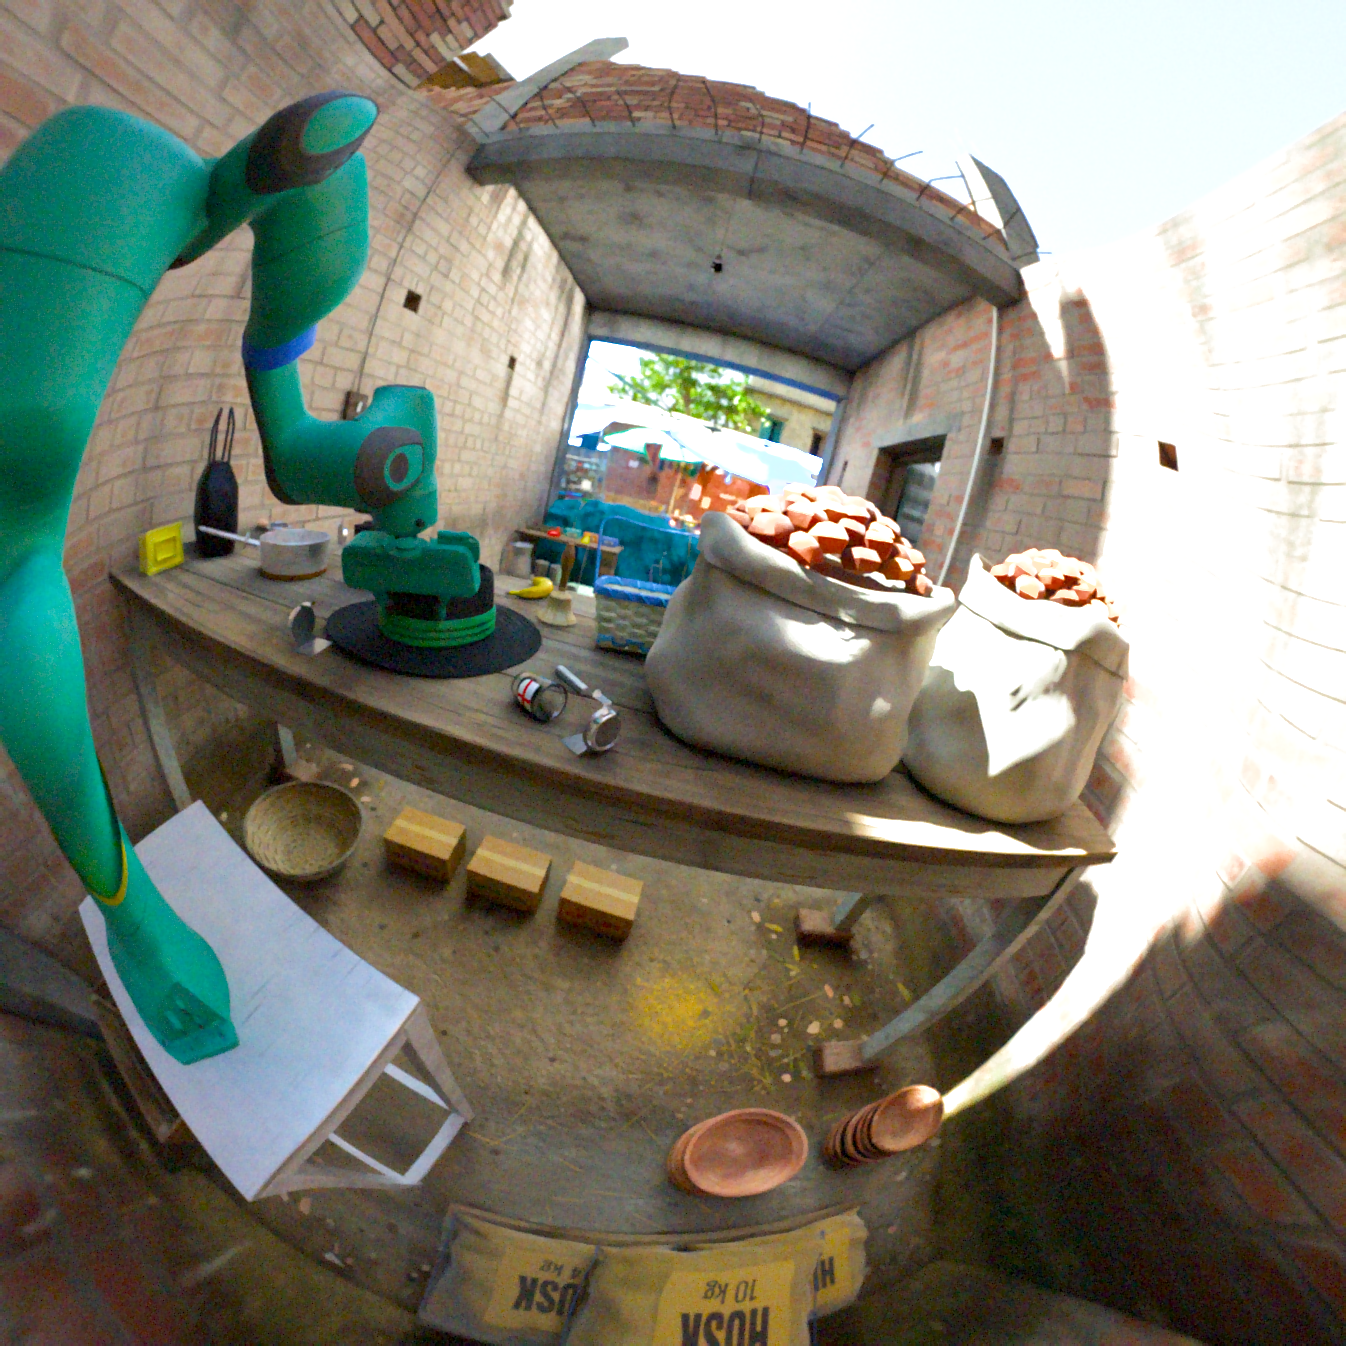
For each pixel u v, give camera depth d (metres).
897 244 1.177
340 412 1.336
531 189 1.561
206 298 0.413
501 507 3.268
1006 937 0.600
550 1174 0.460
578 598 1.060
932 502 1.975
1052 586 0.446
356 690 0.477
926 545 1.992
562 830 0.550
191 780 0.952
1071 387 0.867
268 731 1.382
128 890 0.089
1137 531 0.653
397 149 0.592
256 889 0.293
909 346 2.329
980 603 0.518
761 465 4.840
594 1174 0.485
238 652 0.466
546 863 1.317
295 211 0.103
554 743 0.494
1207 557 0.287
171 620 0.473
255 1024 0.161
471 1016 0.868
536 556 4.167
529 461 3.534
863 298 2.124
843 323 2.615
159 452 0.583
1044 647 0.429
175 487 0.708
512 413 2.886
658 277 2.700
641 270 2.624
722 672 0.506
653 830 0.533
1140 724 0.605
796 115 0.771
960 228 0.929
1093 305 0.470
